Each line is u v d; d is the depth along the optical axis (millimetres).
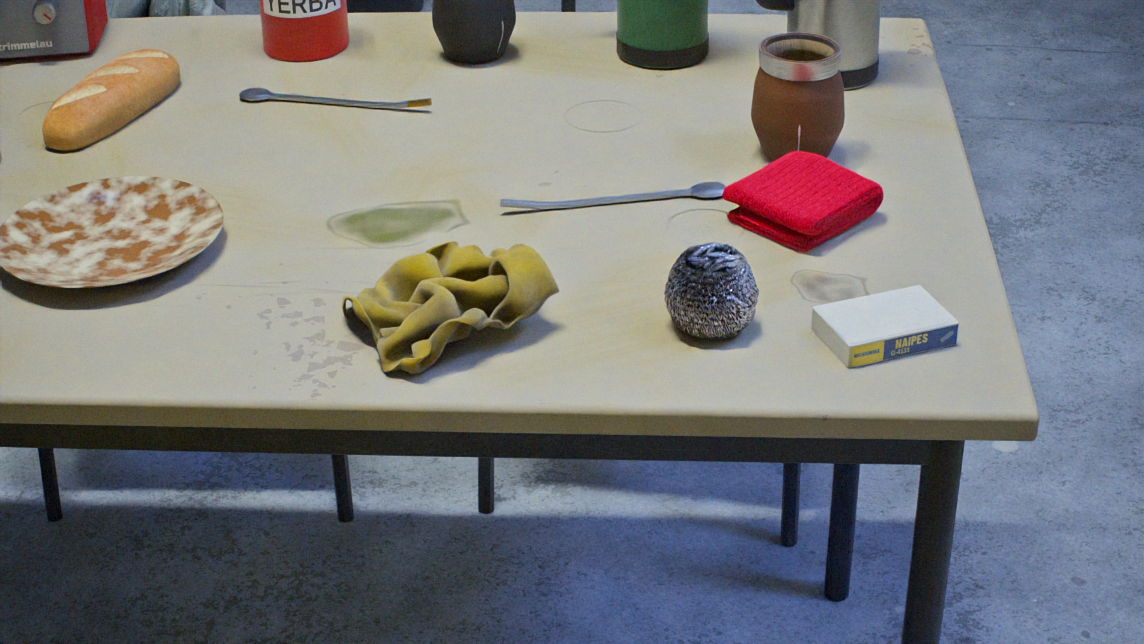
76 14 1932
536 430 1388
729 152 1724
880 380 1397
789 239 1566
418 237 1599
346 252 1580
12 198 1688
